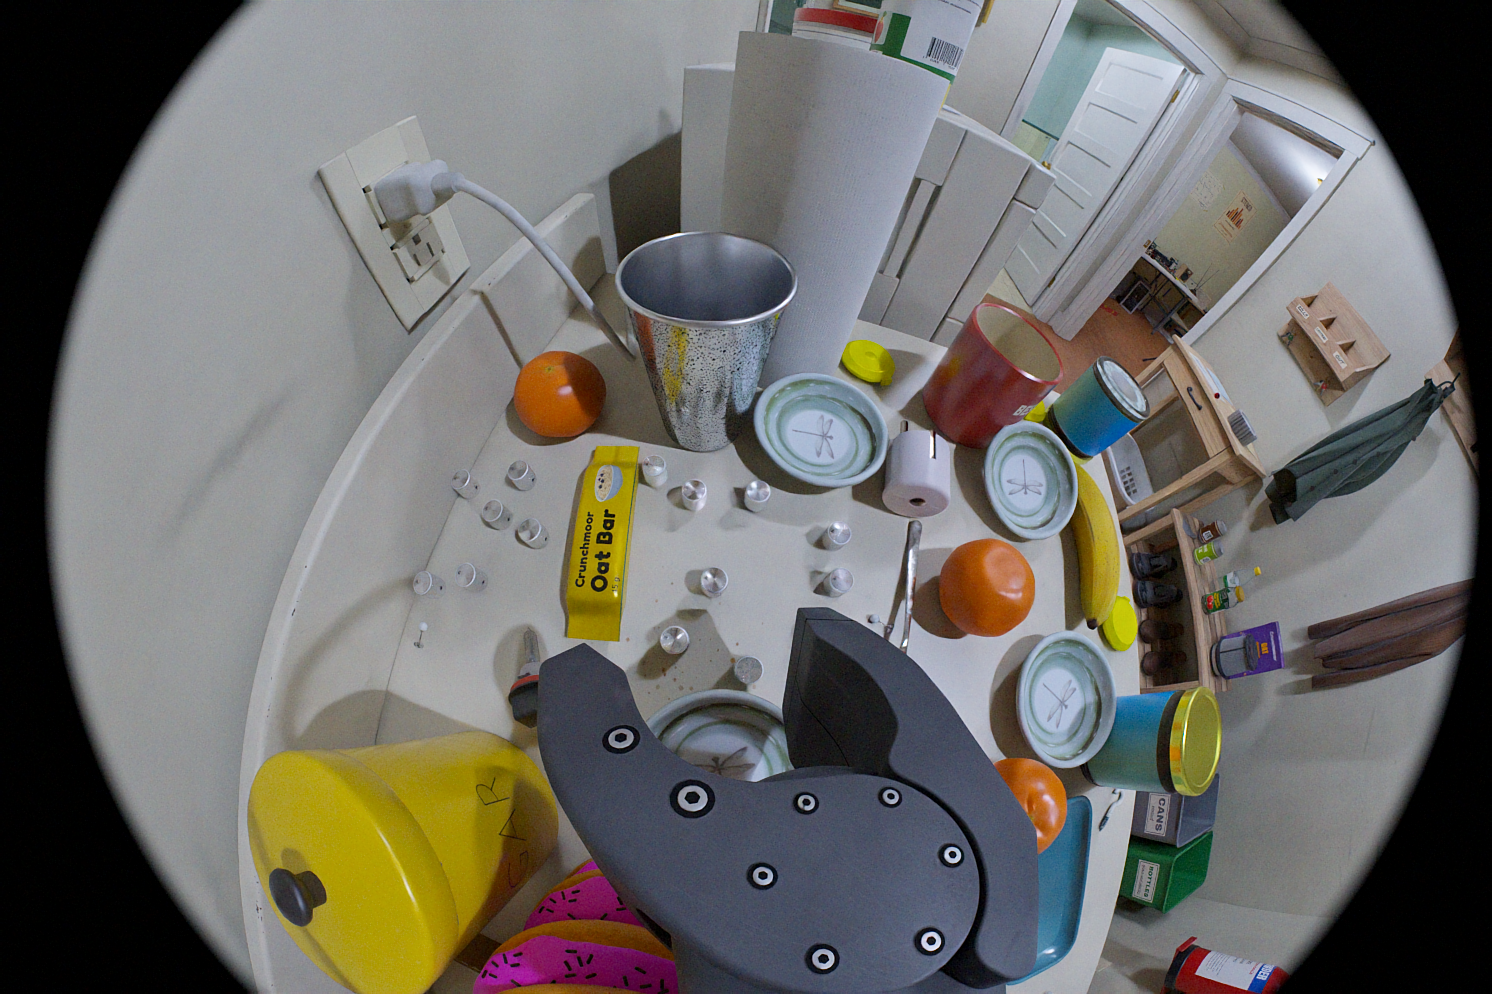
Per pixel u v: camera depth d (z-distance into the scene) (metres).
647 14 0.206
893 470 0.239
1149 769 0.128
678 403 0.204
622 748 0.064
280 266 0.069
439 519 0.200
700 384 0.184
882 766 0.069
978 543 0.209
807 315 0.224
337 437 0.133
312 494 0.121
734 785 0.059
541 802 0.136
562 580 0.207
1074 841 0.151
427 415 0.172
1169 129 0.757
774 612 0.217
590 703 0.078
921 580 0.238
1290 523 0.572
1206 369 0.904
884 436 0.257
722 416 0.218
